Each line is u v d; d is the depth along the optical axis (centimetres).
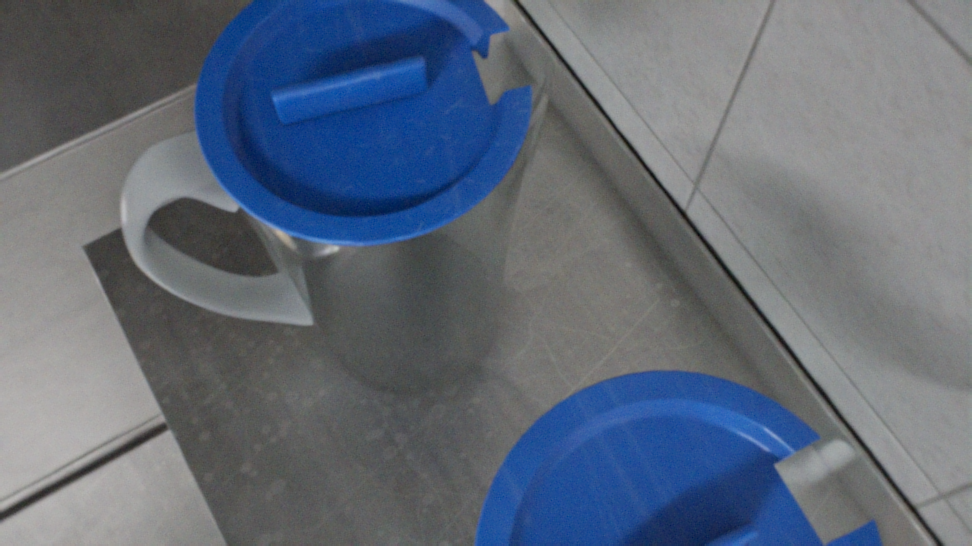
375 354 48.1
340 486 45.3
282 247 50.5
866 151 32.3
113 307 48.9
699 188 44.8
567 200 52.0
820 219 36.9
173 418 46.5
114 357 104.6
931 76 27.8
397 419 46.7
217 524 44.5
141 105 75.1
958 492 38.1
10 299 85.5
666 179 47.6
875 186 32.8
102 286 49.4
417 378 47.6
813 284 39.9
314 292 49.5
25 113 74.5
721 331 49.0
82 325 95.7
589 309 49.4
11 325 88.9
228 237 50.7
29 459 113.4
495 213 51.6
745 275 45.1
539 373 47.9
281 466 45.7
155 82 76.0
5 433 105.1
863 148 32.3
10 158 72.8
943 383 35.1
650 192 48.6
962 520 38.9
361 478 45.5
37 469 116.8
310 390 47.3
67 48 77.2
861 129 31.9
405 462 45.9
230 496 45.0
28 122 74.2
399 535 44.4
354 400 47.1
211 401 46.9
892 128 30.5
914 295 34.0
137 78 76.1
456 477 45.6
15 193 74.6
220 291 49.4
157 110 75.9
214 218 51.1
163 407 46.8
